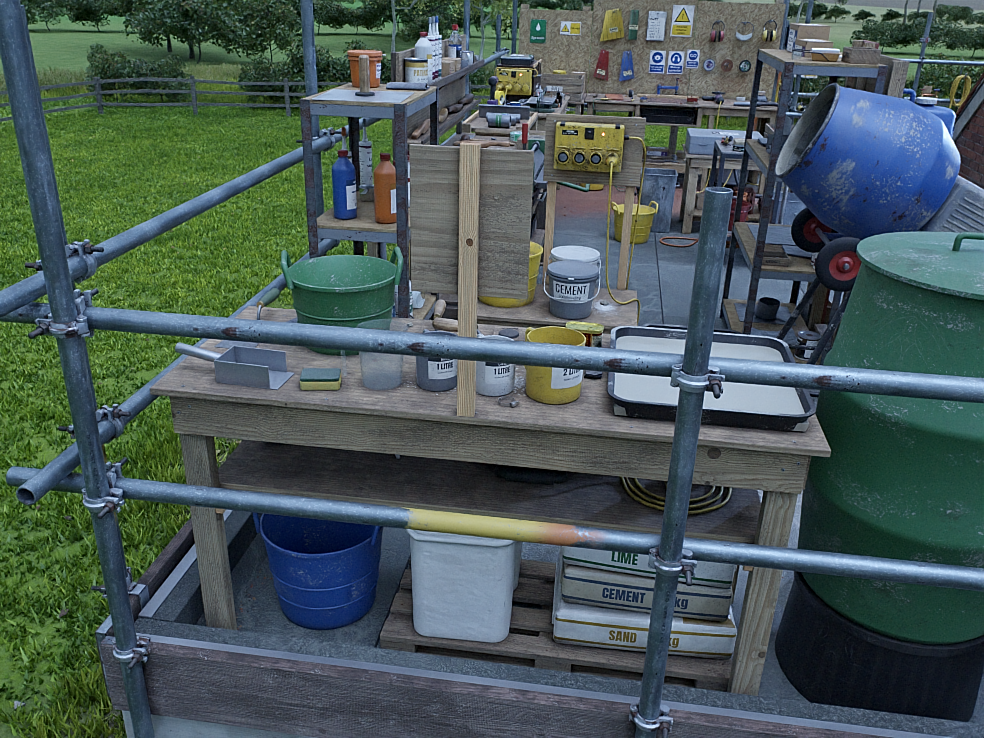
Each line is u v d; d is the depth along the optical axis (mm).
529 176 1765
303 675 2150
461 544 2259
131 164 21018
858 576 1814
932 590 2038
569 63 8564
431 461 2409
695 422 1665
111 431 2158
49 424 8769
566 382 2037
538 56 8580
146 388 2343
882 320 1941
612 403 2075
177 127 26302
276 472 2333
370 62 3179
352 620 2574
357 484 2288
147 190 18582
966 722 2100
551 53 8551
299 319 2303
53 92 33029
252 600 2669
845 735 2007
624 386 2104
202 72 39295
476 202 1782
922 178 3164
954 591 2030
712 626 2312
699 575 2245
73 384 1836
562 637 2376
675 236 6752
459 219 1802
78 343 1814
